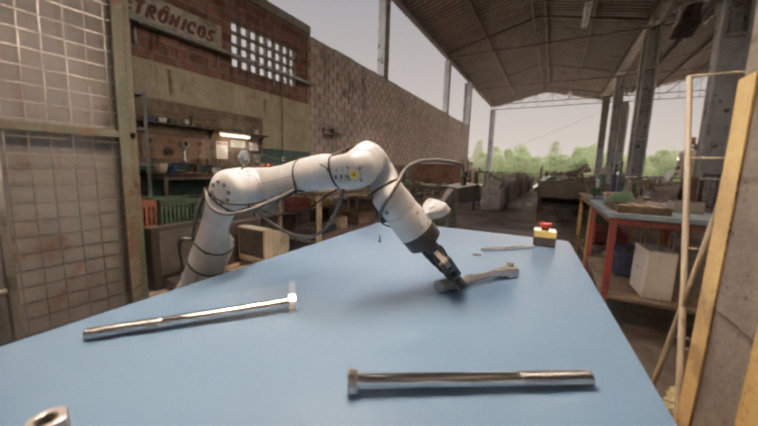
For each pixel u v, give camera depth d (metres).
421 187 5.143
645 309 2.268
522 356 0.412
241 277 0.673
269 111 6.105
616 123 17.616
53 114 1.127
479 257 0.886
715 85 6.057
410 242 0.584
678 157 5.062
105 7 1.225
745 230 0.400
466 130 19.381
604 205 2.237
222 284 0.631
